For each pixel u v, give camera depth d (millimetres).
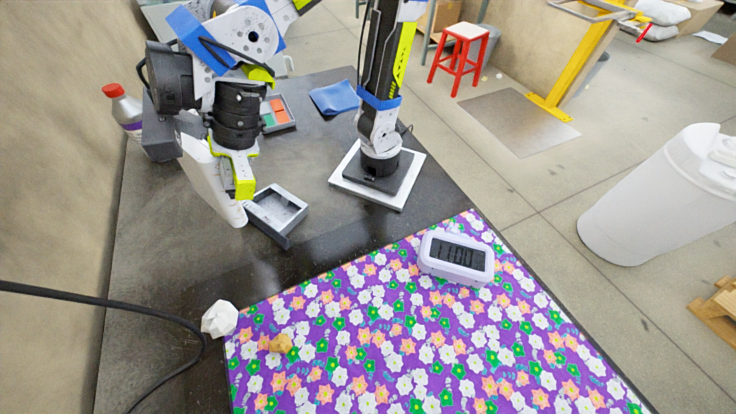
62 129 544
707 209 970
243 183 328
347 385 396
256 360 414
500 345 432
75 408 376
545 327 450
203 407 380
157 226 562
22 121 460
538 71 2269
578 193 1661
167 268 506
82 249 485
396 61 416
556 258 1387
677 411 1007
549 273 1336
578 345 434
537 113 2171
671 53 2903
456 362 416
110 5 1009
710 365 1101
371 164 587
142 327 442
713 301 1145
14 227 385
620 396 393
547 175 1752
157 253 524
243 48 275
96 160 611
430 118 2118
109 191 616
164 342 429
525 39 2278
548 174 1758
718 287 1299
